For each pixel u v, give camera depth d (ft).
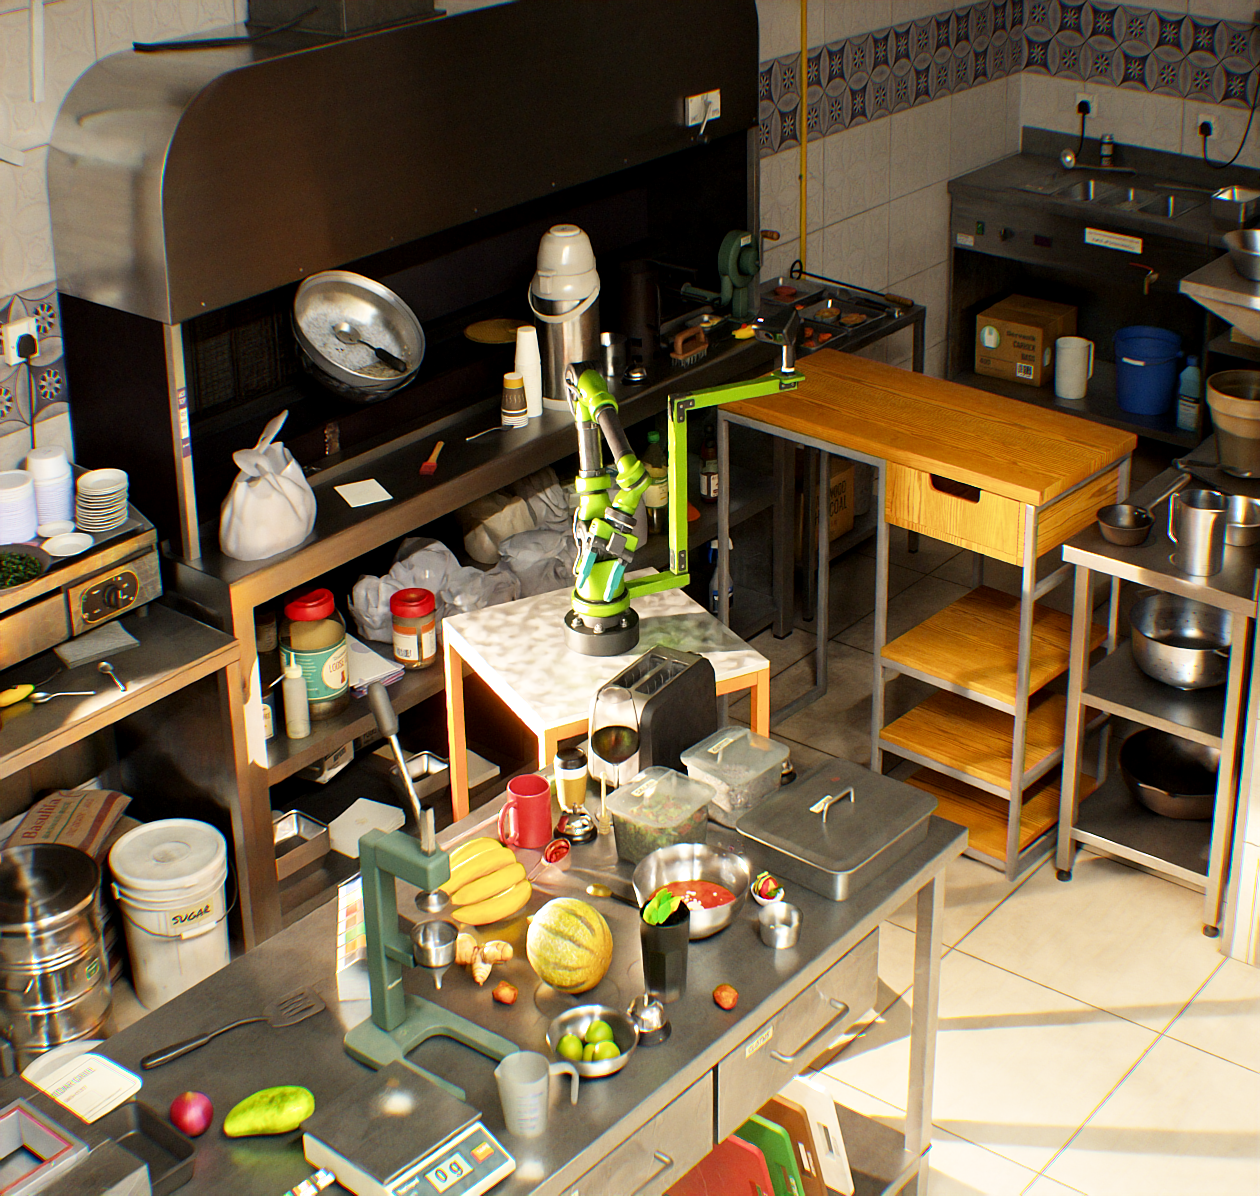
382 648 18.533
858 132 24.947
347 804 18.704
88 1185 9.309
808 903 12.198
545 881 12.475
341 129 16.366
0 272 15.854
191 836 16.623
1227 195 24.806
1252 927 16.588
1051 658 18.027
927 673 18.008
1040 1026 16.110
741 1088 11.370
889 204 25.828
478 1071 10.852
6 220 15.792
